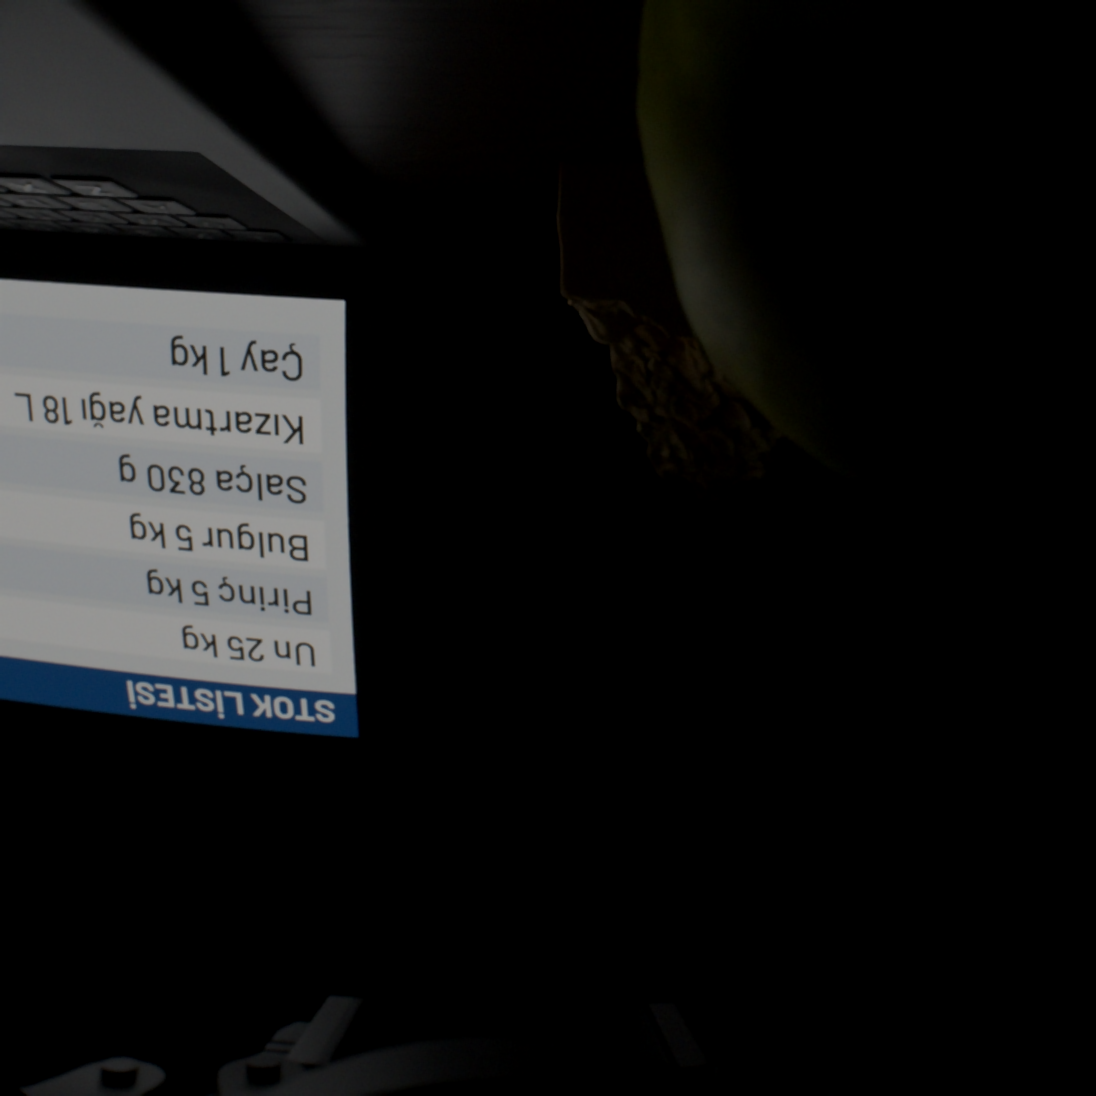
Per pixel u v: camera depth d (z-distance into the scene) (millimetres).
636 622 411
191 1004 371
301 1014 404
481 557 458
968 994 412
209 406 289
